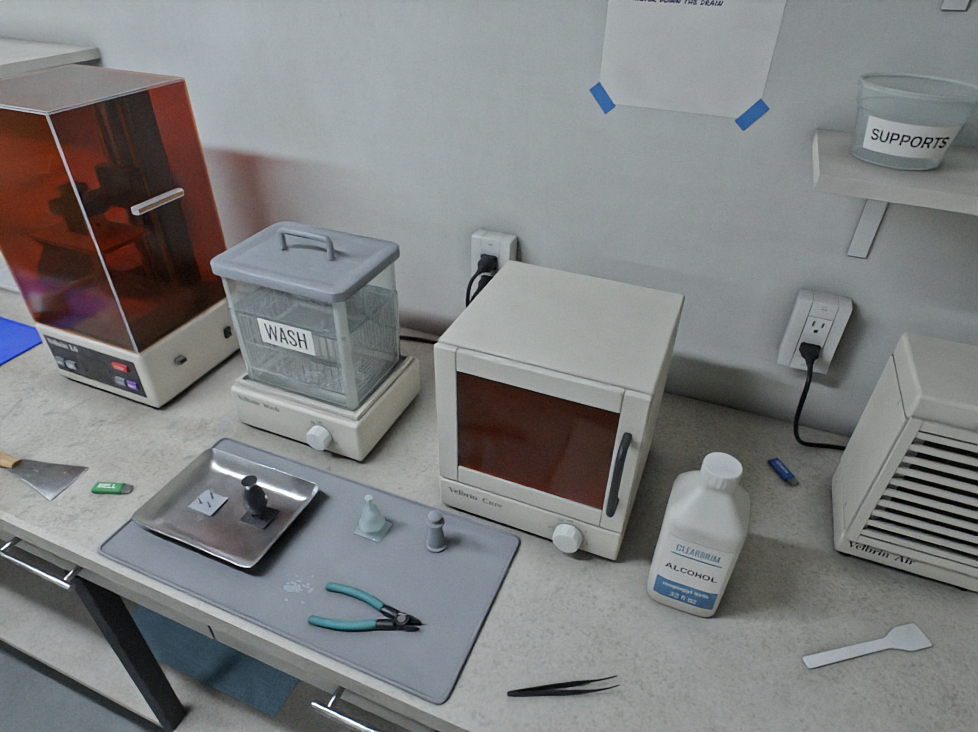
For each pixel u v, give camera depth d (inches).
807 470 37.06
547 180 38.34
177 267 42.14
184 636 55.14
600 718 25.29
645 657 27.44
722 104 32.38
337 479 35.63
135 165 37.99
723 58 31.23
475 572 30.75
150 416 39.83
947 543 28.86
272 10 39.15
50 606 57.26
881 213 32.17
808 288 35.84
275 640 27.73
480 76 36.43
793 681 26.67
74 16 45.32
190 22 41.88
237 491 34.62
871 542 30.41
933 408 25.89
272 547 31.71
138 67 45.63
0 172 58.64
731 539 25.70
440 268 45.08
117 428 38.85
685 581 27.98
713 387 41.79
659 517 33.92
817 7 28.70
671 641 28.07
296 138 43.72
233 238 51.50
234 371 43.91
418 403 41.44
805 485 36.06
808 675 26.89
